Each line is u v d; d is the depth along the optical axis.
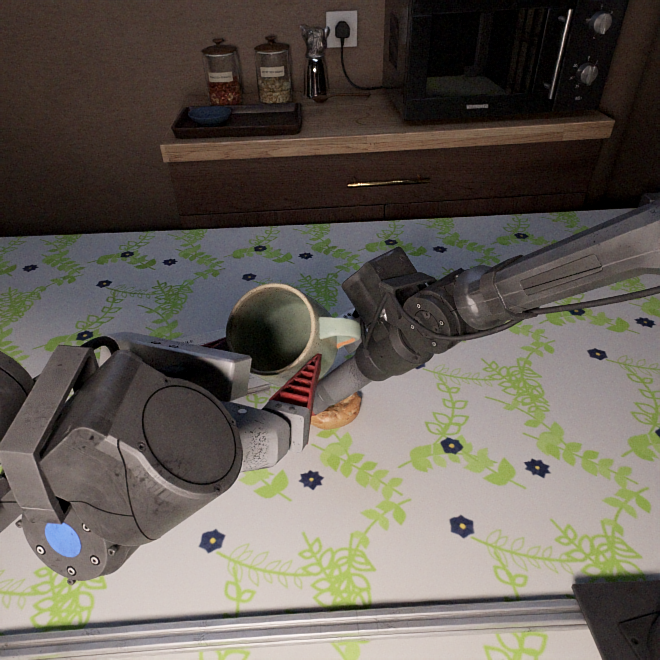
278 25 1.467
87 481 0.219
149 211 1.763
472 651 0.494
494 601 0.529
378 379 0.601
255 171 1.282
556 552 0.568
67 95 1.537
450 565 0.559
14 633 0.520
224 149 1.216
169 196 1.736
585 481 0.637
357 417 0.729
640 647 0.466
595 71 1.190
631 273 0.333
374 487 0.637
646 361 0.804
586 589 0.510
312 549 0.577
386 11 1.390
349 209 1.359
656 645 0.452
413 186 1.334
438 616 0.503
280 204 1.338
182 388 0.246
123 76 1.517
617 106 1.667
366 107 1.402
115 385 0.219
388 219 1.384
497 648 0.496
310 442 0.696
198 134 1.227
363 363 0.592
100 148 1.631
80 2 1.407
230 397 0.302
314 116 1.350
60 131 1.594
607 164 1.779
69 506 0.236
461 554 0.568
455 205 1.374
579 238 0.352
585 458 0.664
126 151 1.641
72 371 0.233
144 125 1.599
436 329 0.469
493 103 1.236
